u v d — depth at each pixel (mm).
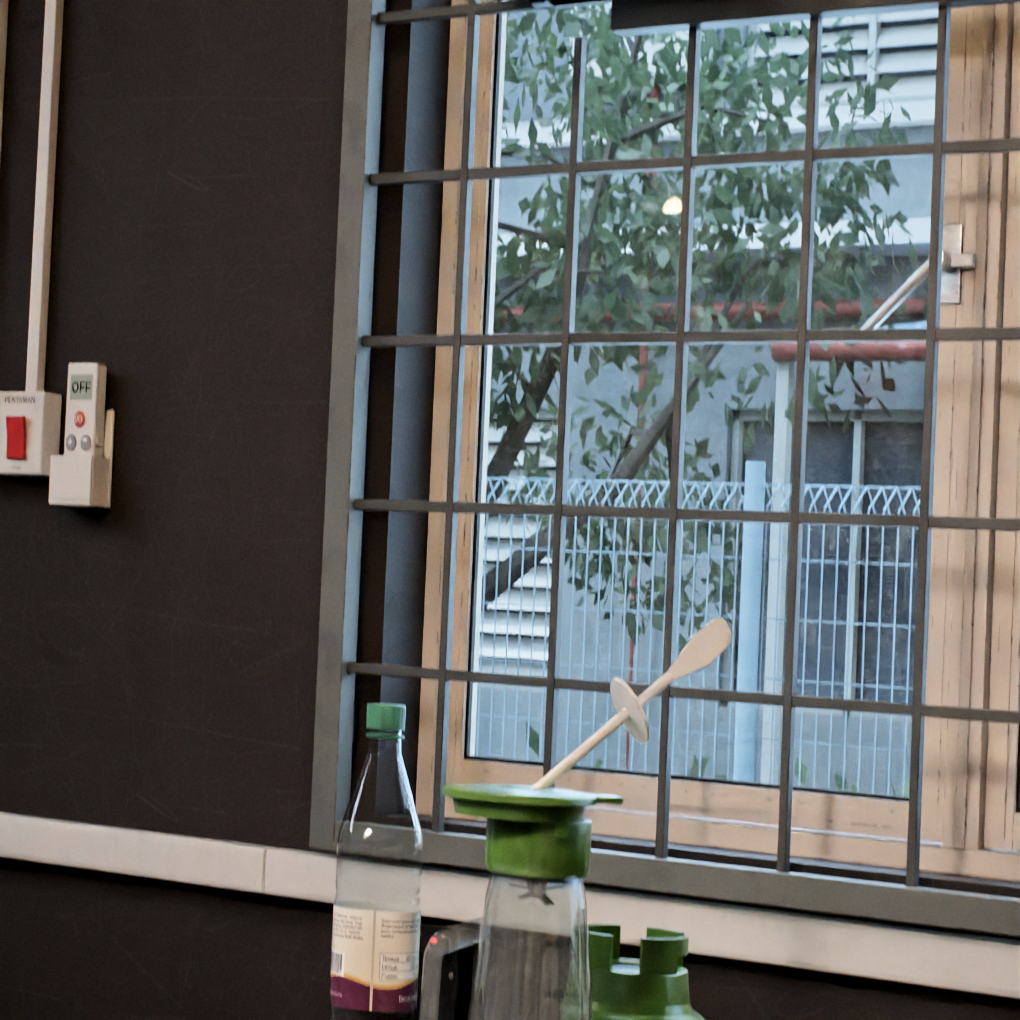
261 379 3009
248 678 2995
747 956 2587
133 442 3113
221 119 3064
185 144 3093
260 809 2975
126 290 3133
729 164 2637
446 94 2985
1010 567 2583
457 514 2812
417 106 2932
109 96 3166
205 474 3048
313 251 2976
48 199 3198
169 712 3059
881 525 2521
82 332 3169
